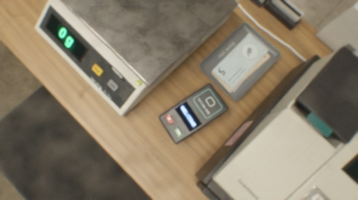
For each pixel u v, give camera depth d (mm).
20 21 567
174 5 494
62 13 496
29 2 579
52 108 1427
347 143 361
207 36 550
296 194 375
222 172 392
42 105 1427
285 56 591
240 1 617
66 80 543
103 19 477
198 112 507
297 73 480
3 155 1351
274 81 574
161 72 460
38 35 562
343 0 1737
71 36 498
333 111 369
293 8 566
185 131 506
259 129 406
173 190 505
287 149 378
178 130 503
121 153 515
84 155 1379
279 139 380
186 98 515
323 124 365
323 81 379
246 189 385
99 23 475
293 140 377
